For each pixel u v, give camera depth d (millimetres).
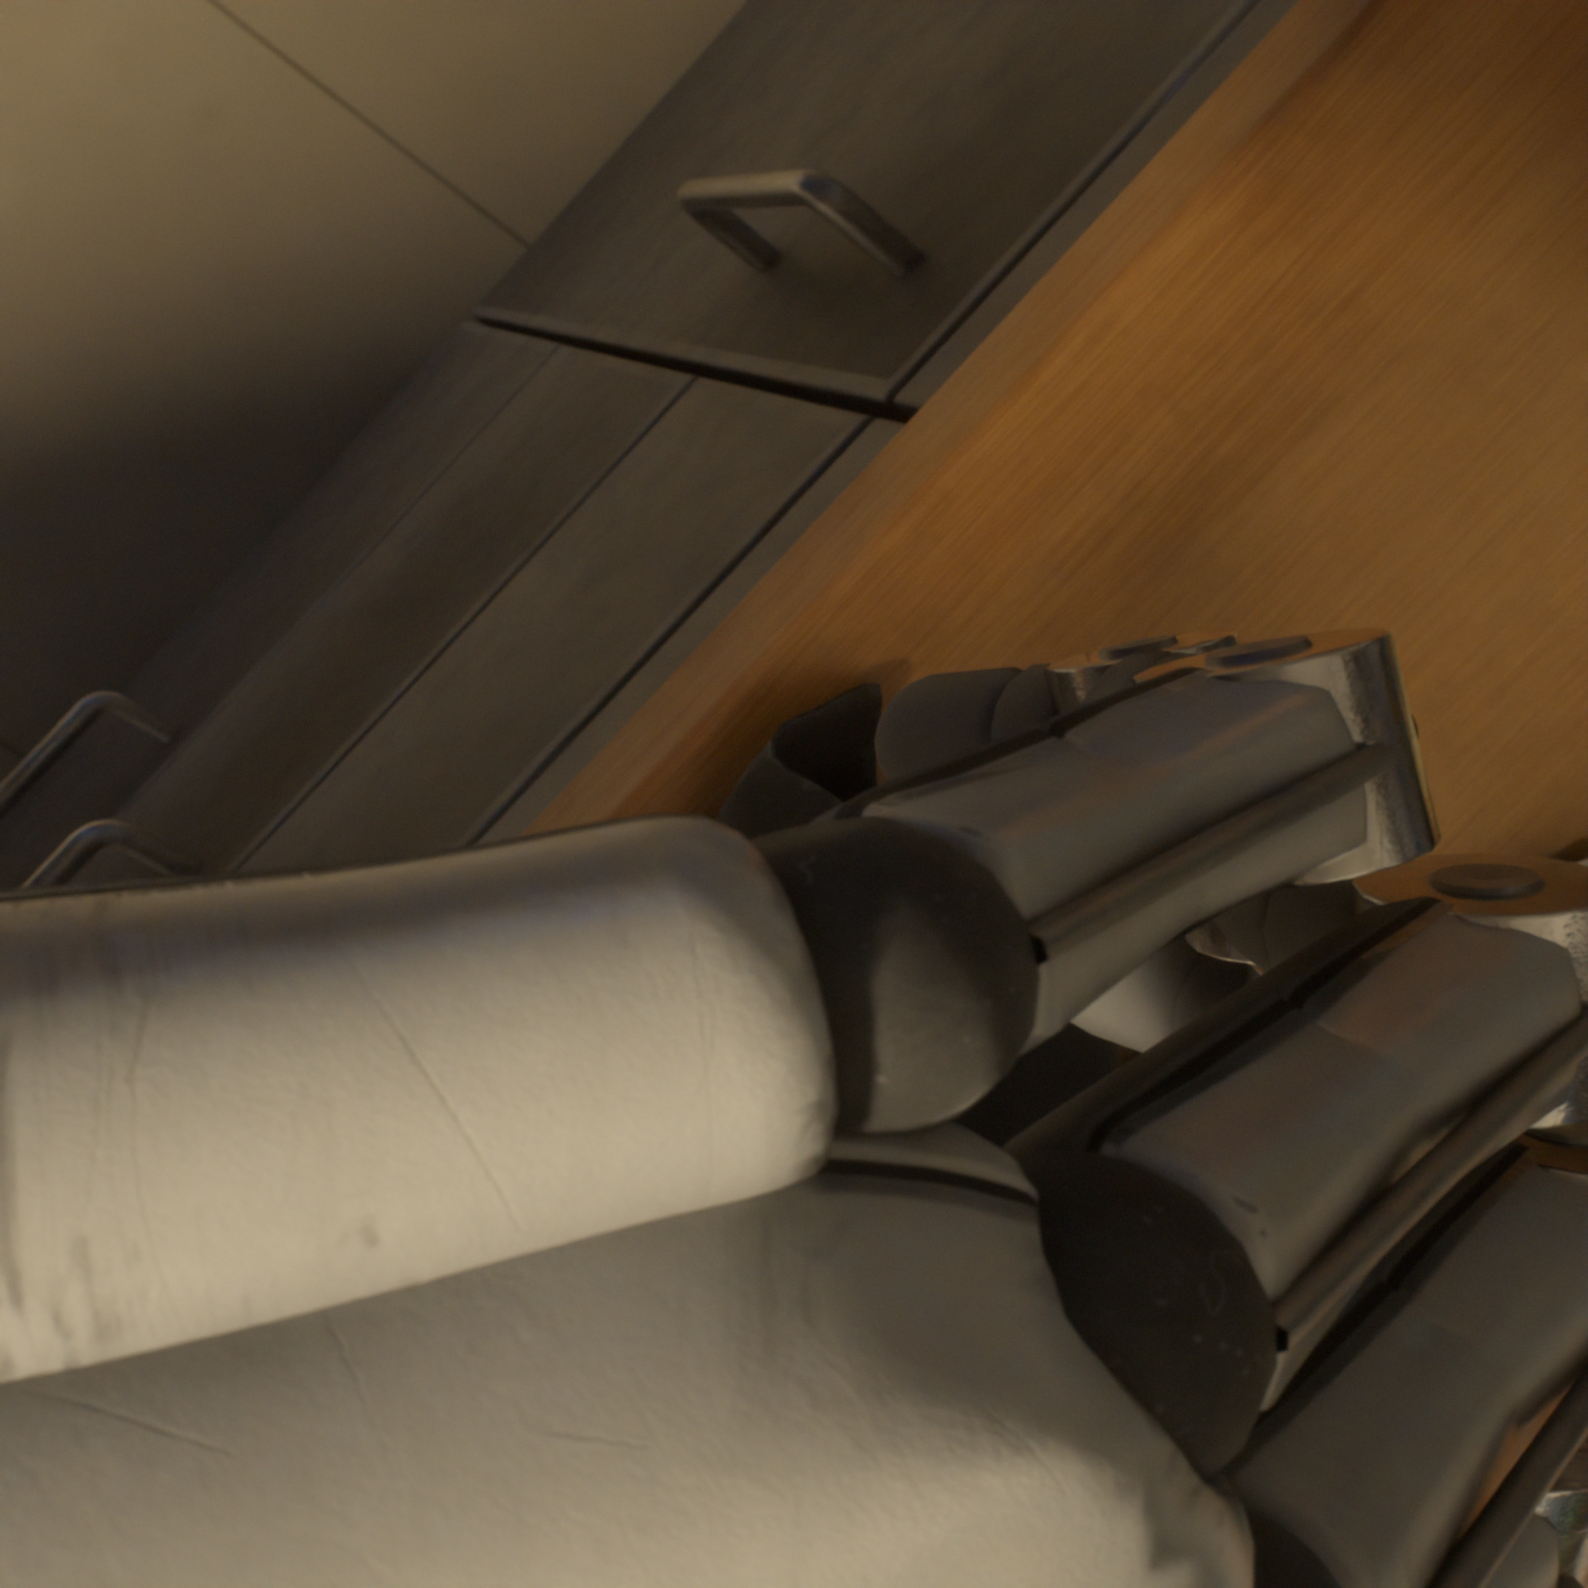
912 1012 90
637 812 320
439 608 688
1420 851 130
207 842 706
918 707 173
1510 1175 148
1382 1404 122
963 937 91
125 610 1146
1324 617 340
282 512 1151
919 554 318
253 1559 80
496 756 534
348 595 813
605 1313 86
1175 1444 95
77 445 1114
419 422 958
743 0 1133
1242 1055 118
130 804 852
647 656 502
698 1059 85
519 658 579
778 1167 89
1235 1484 112
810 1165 91
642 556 557
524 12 1107
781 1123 87
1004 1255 93
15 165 1069
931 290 525
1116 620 330
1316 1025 124
